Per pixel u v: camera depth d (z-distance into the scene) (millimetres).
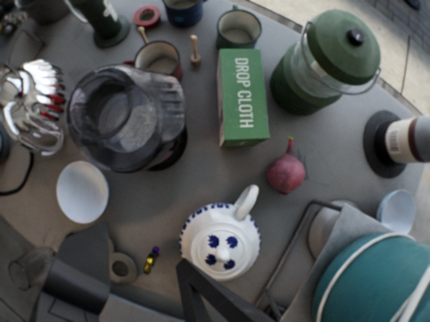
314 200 489
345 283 289
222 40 437
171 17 457
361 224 365
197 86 499
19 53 470
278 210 509
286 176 439
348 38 269
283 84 428
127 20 482
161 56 480
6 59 466
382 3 1301
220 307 117
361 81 292
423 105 1316
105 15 391
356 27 272
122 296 493
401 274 215
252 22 446
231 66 372
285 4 1256
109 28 436
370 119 516
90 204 474
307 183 512
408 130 398
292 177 437
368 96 520
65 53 480
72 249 69
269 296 462
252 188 408
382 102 523
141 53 423
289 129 509
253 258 417
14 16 435
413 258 225
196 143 499
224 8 500
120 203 492
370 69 280
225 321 506
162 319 462
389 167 518
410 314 148
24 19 466
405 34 1310
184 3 491
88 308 57
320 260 362
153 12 484
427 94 1320
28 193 478
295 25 1260
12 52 467
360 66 277
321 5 1269
